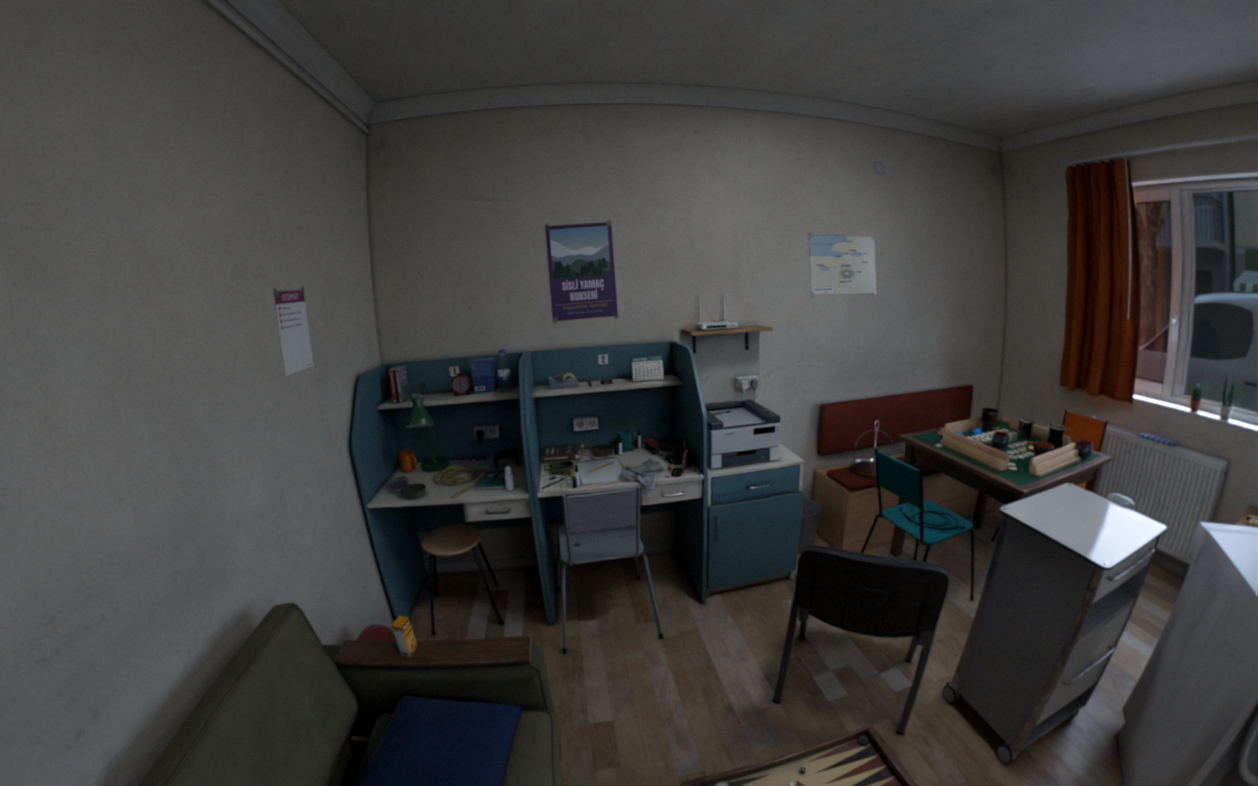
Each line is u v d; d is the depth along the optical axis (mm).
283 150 1323
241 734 607
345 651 1120
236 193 1080
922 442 2152
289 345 1414
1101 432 1891
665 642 1950
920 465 2530
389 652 1139
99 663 467
